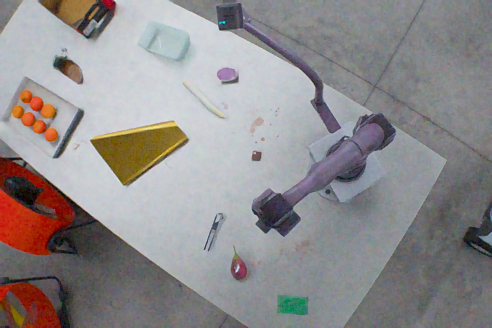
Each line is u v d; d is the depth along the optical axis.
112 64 1.717
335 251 1.512
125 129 1.595
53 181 1.695
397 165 1.516
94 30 1.752
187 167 1.621
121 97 1.693
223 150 1.609
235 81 1.634
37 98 1.701
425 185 1.493
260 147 1.592
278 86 1.609
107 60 1.723
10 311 2.150
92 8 1.645
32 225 1.981
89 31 1.728
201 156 1.618
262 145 1.592
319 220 1.533
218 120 1.625
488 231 1.864
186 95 1.655
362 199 1.520
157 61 1.689
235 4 1.033
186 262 1.580
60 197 2.508
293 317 1.504
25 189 2.114
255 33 1.179
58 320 2.422
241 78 1.632
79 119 1.709
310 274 1.515
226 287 1.550
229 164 1.600
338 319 1.481
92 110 1.705
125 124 1.676
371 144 0.873
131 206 1.634
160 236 1.605
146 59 1.697
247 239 1.560
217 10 1.046
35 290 2.325
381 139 0.888
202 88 1.649
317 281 1.508
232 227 1.572
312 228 1.533
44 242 2.082
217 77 1.620
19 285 2.244
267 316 1.517
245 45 1.646
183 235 1.593
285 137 1.584
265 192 0.899
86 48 1.746
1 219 1.900
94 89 1.716
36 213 1.970
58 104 1.730
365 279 1.485
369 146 0.873
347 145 0.853
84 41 1.753
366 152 0.886
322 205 1.537
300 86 1.598
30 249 2.025
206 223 1.587
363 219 1.511
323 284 1.504
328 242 1.519
